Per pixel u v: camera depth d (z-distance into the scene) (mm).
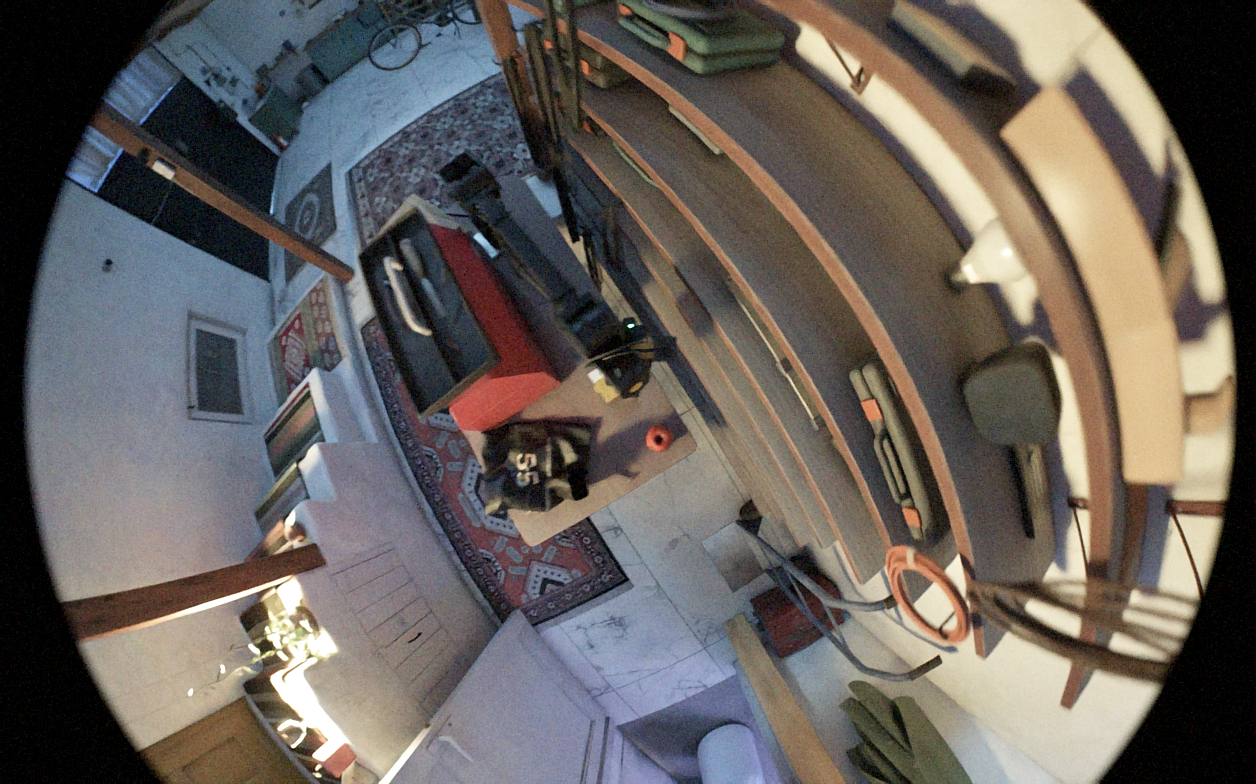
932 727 433
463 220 1072
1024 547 199
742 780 987
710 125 263
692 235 598
